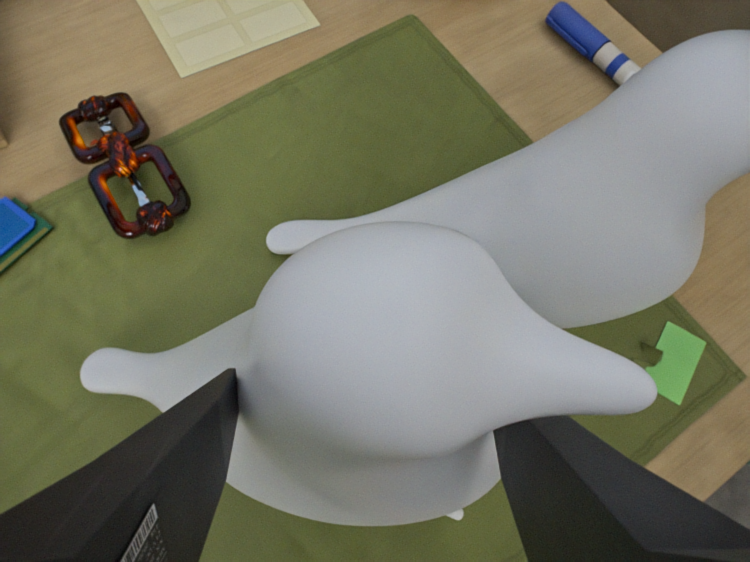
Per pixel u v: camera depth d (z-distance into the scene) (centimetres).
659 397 30.7
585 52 39.1
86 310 30.8
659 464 29.4
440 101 37.8
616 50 38.5
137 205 33.5
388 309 7.2
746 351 32.1
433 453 8.0
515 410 8.2
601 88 39.2
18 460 27.7
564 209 18.4
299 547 26.8
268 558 26.6
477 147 36.5
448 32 40.4
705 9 50.7
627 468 8.7
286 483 12.9
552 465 9.3
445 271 7.6
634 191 16.7
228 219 33.5
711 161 14.9
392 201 34.6
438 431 7.7
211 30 39.2
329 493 12.2
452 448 8.1
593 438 9.5
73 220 32.9
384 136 36.5
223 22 39.6
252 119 36.4
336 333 7.4
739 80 13.7
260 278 32.1
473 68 39.2
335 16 40.4
